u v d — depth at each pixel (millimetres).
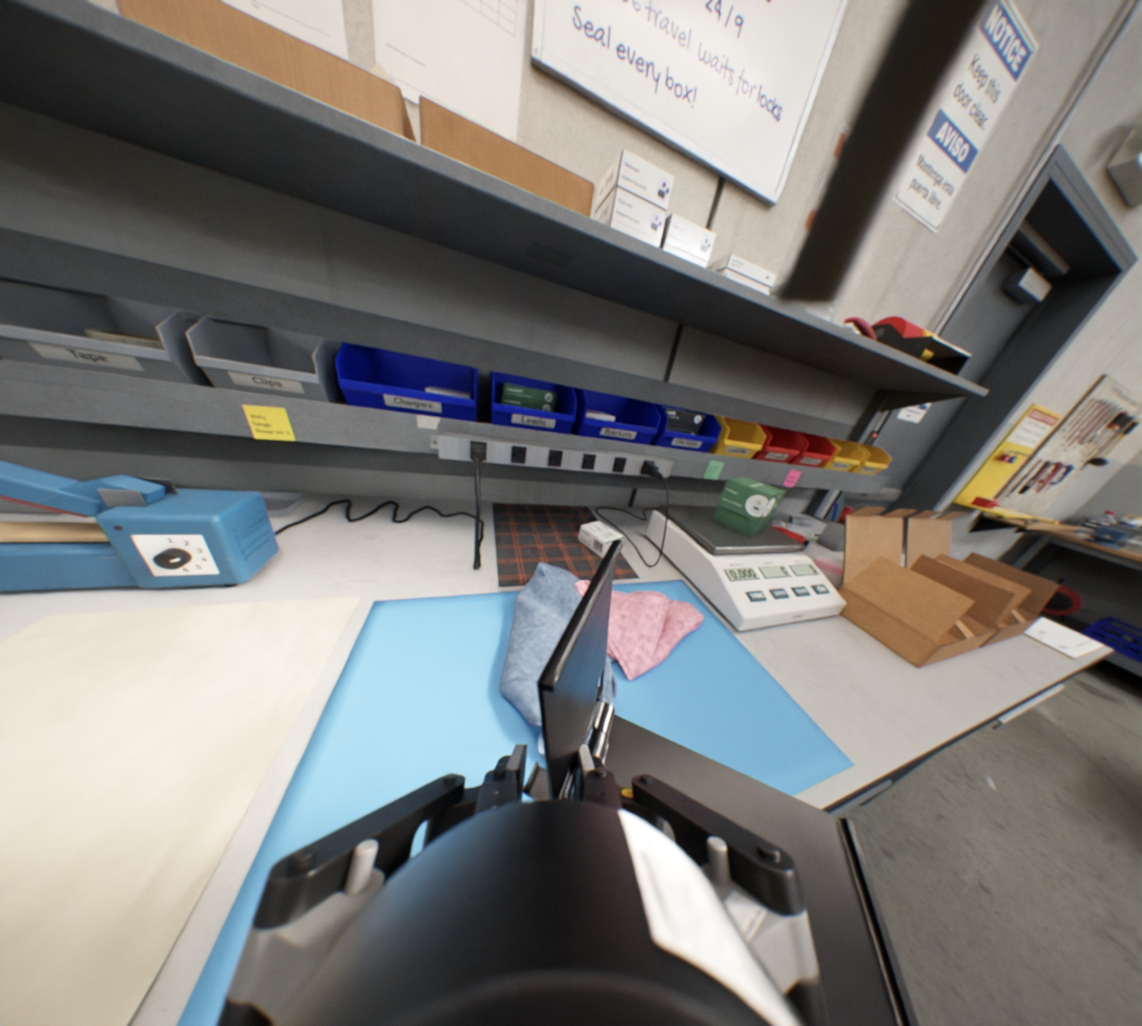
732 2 499
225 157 382
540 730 302
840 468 951
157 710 260
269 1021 55
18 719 239
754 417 945
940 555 657
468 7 429
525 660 341
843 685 434
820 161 664
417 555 528
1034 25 668
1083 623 2410
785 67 560
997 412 1435
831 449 886
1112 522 2217
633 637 396
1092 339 1344
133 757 231
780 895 67
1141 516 2259
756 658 451
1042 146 815
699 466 731
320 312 527
